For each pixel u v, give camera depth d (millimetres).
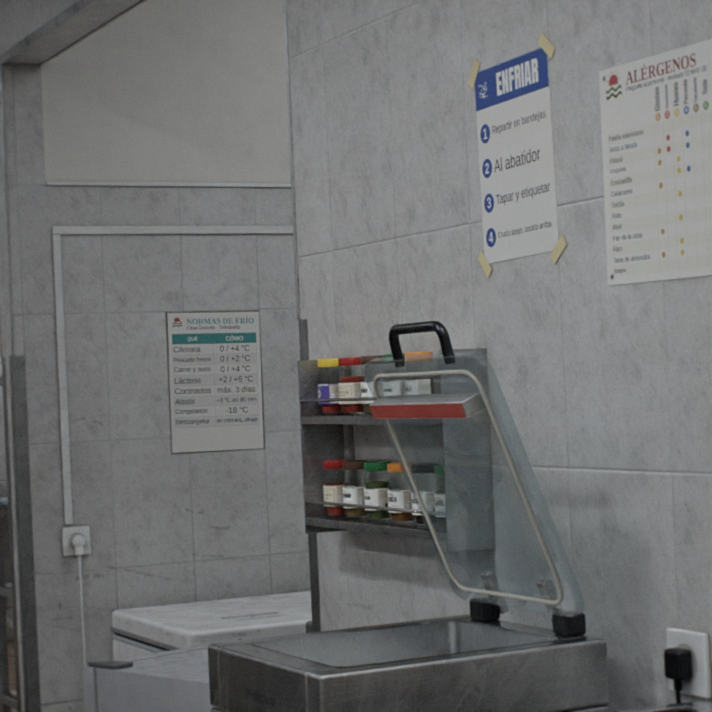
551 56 2590
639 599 2446
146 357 5379
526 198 2666
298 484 5590
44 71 5261
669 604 2385
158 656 4221
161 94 5423
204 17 5492
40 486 5222
